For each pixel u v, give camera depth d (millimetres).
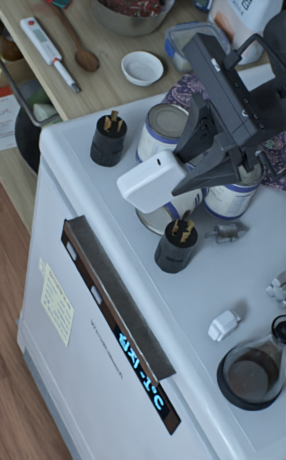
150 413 1225
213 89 722
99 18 1473
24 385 1906
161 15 1453
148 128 1165
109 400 1395
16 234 2149
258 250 1191
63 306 1453
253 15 1424
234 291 1140
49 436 1847
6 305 2020
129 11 1494
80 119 1273
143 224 1169
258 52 1506
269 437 1021
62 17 1491
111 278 1140
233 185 1133
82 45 1472
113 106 1398
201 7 1574
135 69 1456
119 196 1197
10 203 2204
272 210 1241
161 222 1143
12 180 1950
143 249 1150
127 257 1138
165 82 1459
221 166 835
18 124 1912
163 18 1492
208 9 1574
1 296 2032
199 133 824
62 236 1312
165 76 1468
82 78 1423
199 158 1274
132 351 1192
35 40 1434
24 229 2163
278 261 1186
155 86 1448
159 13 1509
